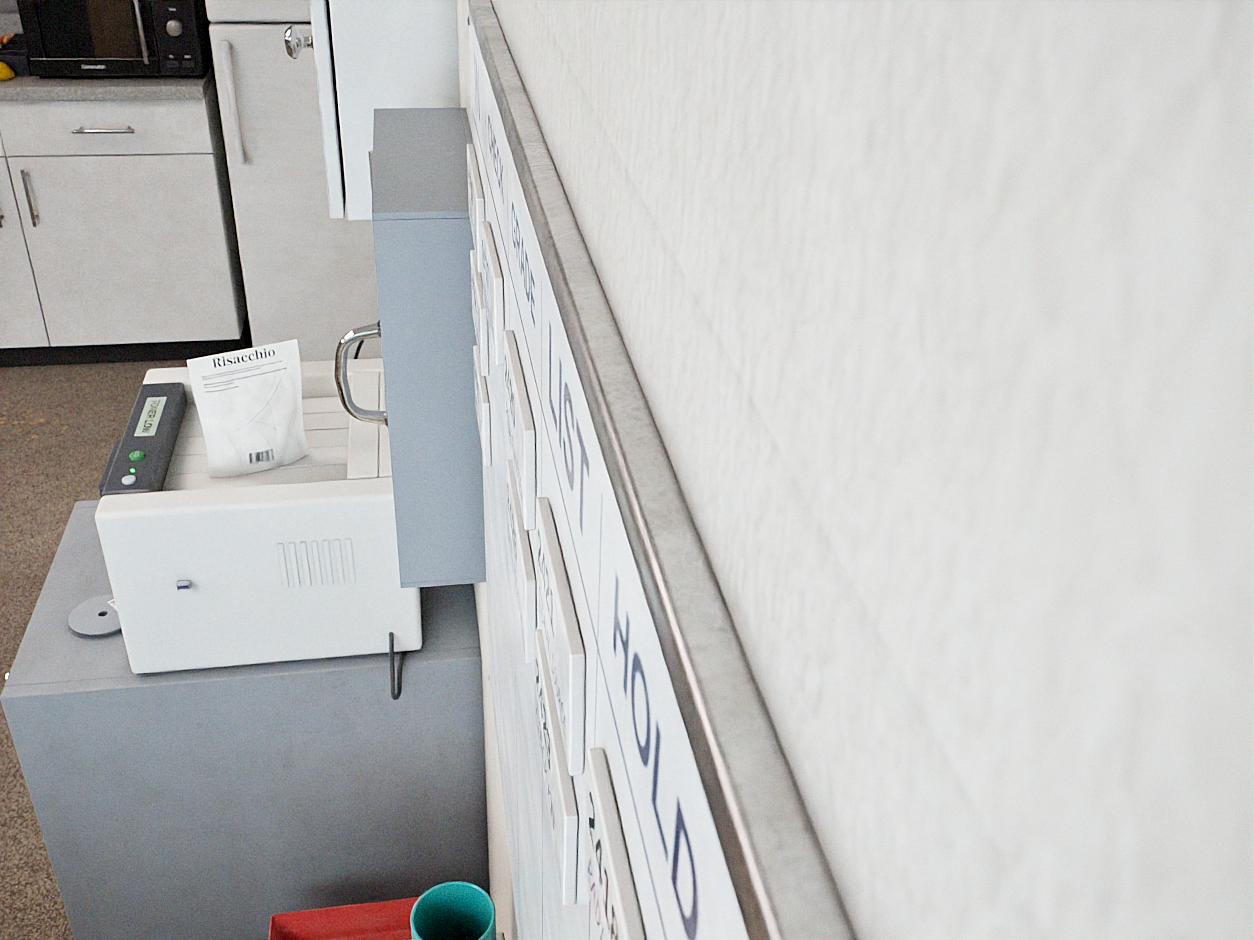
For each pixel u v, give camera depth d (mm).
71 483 3298
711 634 242
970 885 142
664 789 258
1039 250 117
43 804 1667
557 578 414
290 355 1586
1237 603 92
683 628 243
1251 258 88
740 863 196
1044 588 120
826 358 181
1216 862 96
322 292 3756
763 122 205
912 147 145
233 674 1617
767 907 186
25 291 3672
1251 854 92
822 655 191
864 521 169
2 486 3273
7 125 3420
